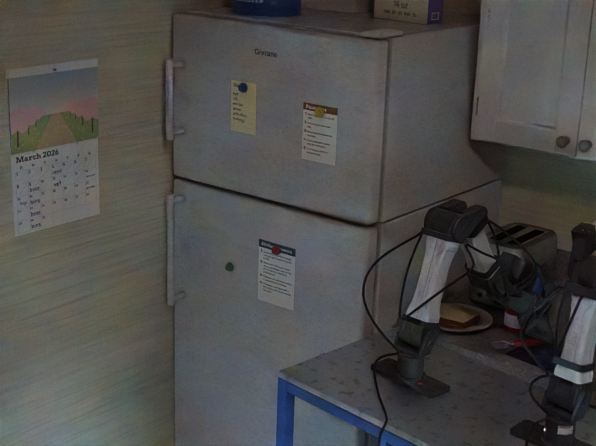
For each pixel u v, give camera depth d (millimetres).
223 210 2987
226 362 3119
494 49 2800
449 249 2419
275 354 2984
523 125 2797
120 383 3126
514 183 3216
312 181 2758
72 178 2808
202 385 3209
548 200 3156
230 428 3172
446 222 2407
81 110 2774
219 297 3076
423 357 2454
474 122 2908
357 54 2579
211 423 3222
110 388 3098
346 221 2747
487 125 2863
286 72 2732
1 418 2801
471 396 2415
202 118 2959
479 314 2831
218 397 3175
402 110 2683
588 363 2162
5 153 2626
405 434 2242
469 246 2450
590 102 2665
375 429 2308
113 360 3082
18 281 2745
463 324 2770
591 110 2668
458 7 3203
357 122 2624
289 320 2920
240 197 2939
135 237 3043
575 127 2705
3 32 2544
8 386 2796
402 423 2282
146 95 2955
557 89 2721
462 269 3128
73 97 2743
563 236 3152
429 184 2870
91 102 2795
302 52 2684
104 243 2953
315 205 2770
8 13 2544
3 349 2756
